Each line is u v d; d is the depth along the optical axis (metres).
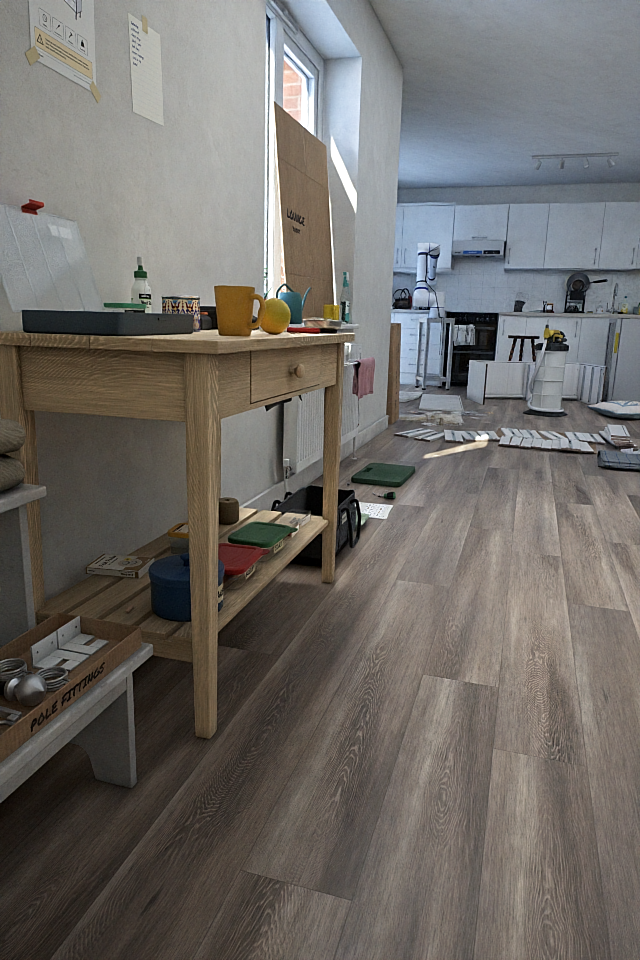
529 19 3.729
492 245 8.018
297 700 1.425
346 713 1.383
